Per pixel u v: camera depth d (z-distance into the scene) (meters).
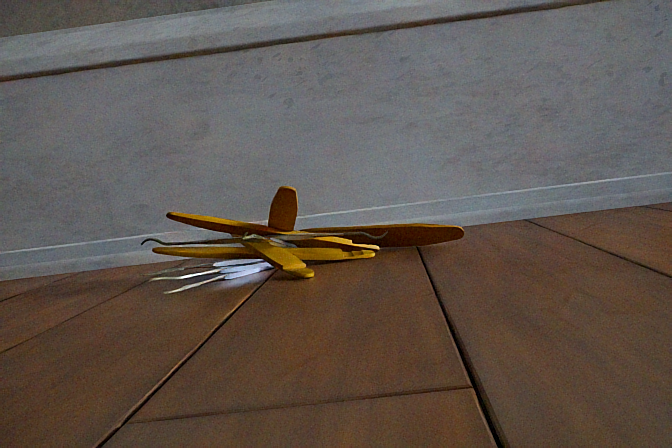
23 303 0.467
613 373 0.186
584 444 0.144
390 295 0.335
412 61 0.619
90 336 0.325
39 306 0.444
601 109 0.614
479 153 0.621
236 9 0.633
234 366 0.241
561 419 0.159
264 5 0.632
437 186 0.624
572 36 0.611
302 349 0.252
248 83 0.626
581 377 0.185
